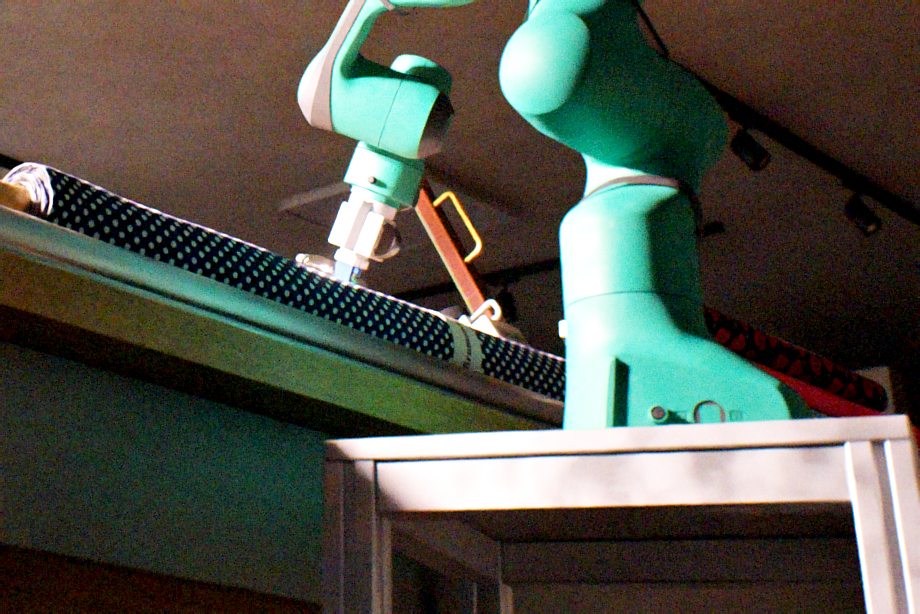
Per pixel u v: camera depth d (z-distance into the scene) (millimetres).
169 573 1287
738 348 1954
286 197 5622
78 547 1232
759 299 6341
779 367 2019
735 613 1851
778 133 4815
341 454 1197
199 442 1352
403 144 1904
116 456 1285
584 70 1327
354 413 1393
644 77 1361
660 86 1376
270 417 1420
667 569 1389
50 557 1234
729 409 1221
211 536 1329
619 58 1345
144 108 4994
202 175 5481
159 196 5689
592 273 1318
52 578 1342
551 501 1117
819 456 1055
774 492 1057
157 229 1379
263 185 5532
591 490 1109
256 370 1315
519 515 1144
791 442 1064
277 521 1387
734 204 5437
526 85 1350
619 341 1278
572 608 1640
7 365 1237
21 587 1407
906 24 4210
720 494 1071
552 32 1348
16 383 1238
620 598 1704
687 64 4497
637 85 1353
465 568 1380
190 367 1285
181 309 1277
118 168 5467
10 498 1202
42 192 1316
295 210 5627
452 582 1523
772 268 6001
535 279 6279
